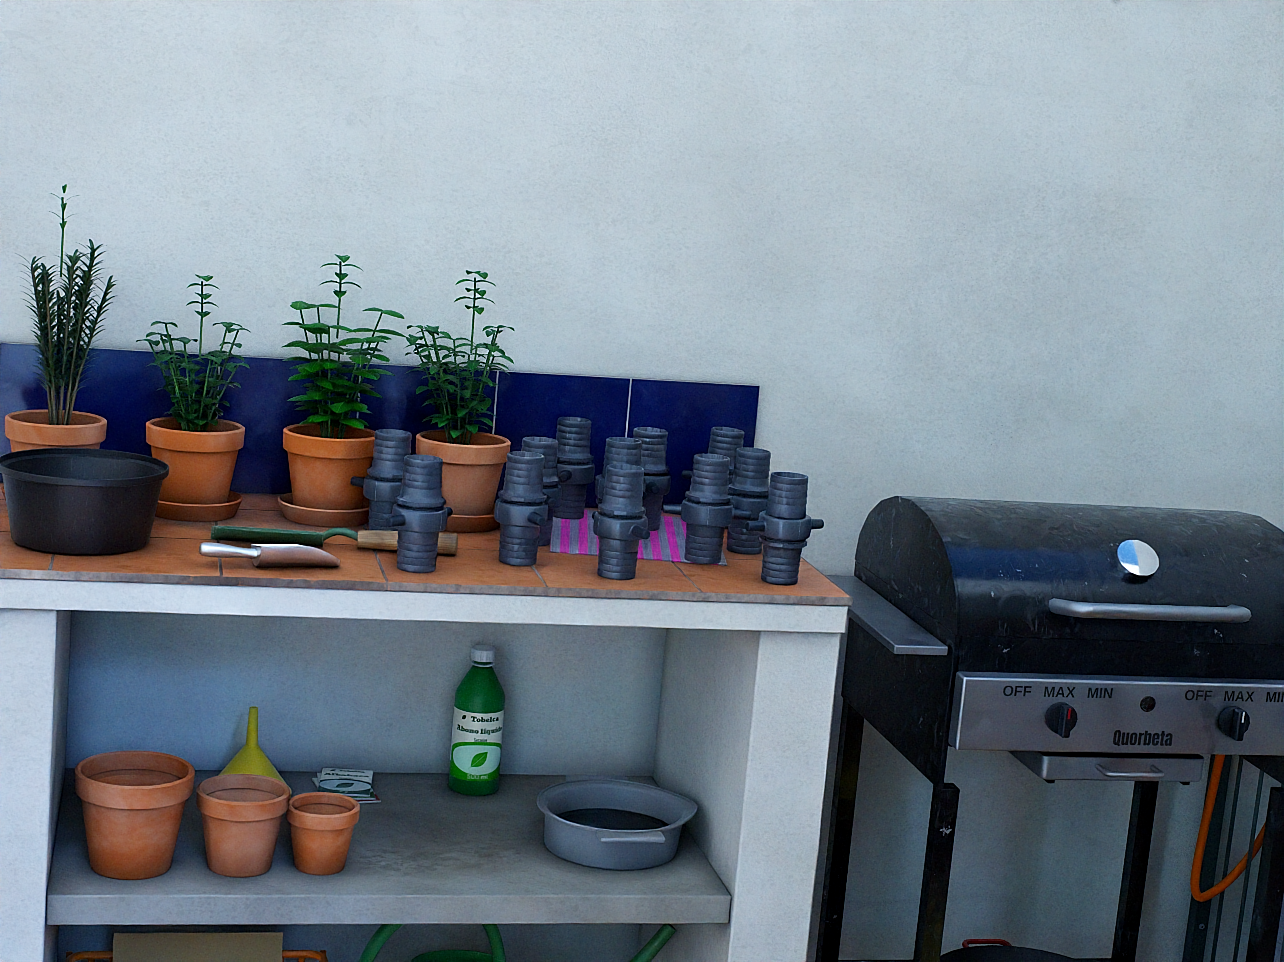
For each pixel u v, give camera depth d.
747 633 2.808
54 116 2.919
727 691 2.891
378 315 3.065
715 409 3.189
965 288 3.248
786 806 2.803
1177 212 3.298
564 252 3.105
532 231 3.089
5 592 2.518
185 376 3.014
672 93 3.094
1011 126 3.214
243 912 2.683
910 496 3.041
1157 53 3.241
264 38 2.958
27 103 2.908
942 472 3.297
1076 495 3.353
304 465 2.880
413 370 2.988
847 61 3.141
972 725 2.782
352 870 2.794
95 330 2.843
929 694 2.874
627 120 3.088
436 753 3.210
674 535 3.024
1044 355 3.296
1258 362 3.376
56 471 2.741
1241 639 2.880
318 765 3.175
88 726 3.090
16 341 2.965
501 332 3.108
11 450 2.832
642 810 3.040
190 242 2.990
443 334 2.910
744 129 3.127
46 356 2.824
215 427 2.938
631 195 3.110
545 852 2.921
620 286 3.133
